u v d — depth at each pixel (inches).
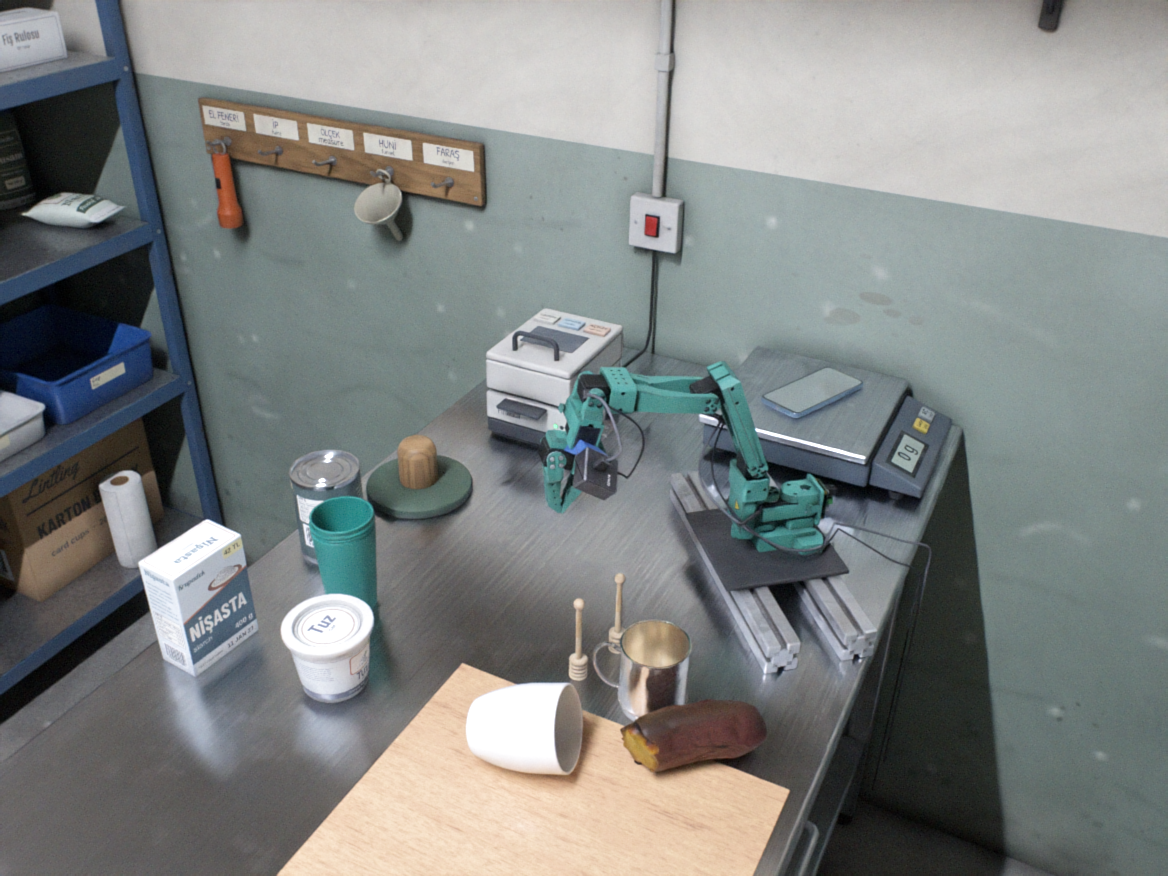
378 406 90.37
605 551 55.40
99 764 43.02
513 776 42.65
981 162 59.25
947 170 60.28
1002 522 68.77
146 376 95.91
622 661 44.59
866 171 62.40
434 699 46.17
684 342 73.53
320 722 45.11
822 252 65.94
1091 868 78.33
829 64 60.56
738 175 66.13
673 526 57.34
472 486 60.00
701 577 53.68
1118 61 53.99
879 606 51.95
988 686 75.11
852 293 66.27
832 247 65.49
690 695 46.72
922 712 78.85
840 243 65.14
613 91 67.37
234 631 48.55
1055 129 56.76
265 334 92.70
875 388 65.18
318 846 39.73
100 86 87.99
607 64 66.71
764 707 46.17
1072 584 68.52
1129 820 74.86
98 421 90.38
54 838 39.99
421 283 81.92
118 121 88.92
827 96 61.44
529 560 54.68
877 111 60.55
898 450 60.83
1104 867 77.74
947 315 64.15
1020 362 63.43
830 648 49.38
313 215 83.78
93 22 85.05
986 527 69.46
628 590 52.75
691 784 42.42
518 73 69.84
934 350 65.54
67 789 41.94
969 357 64.72
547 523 57.43
